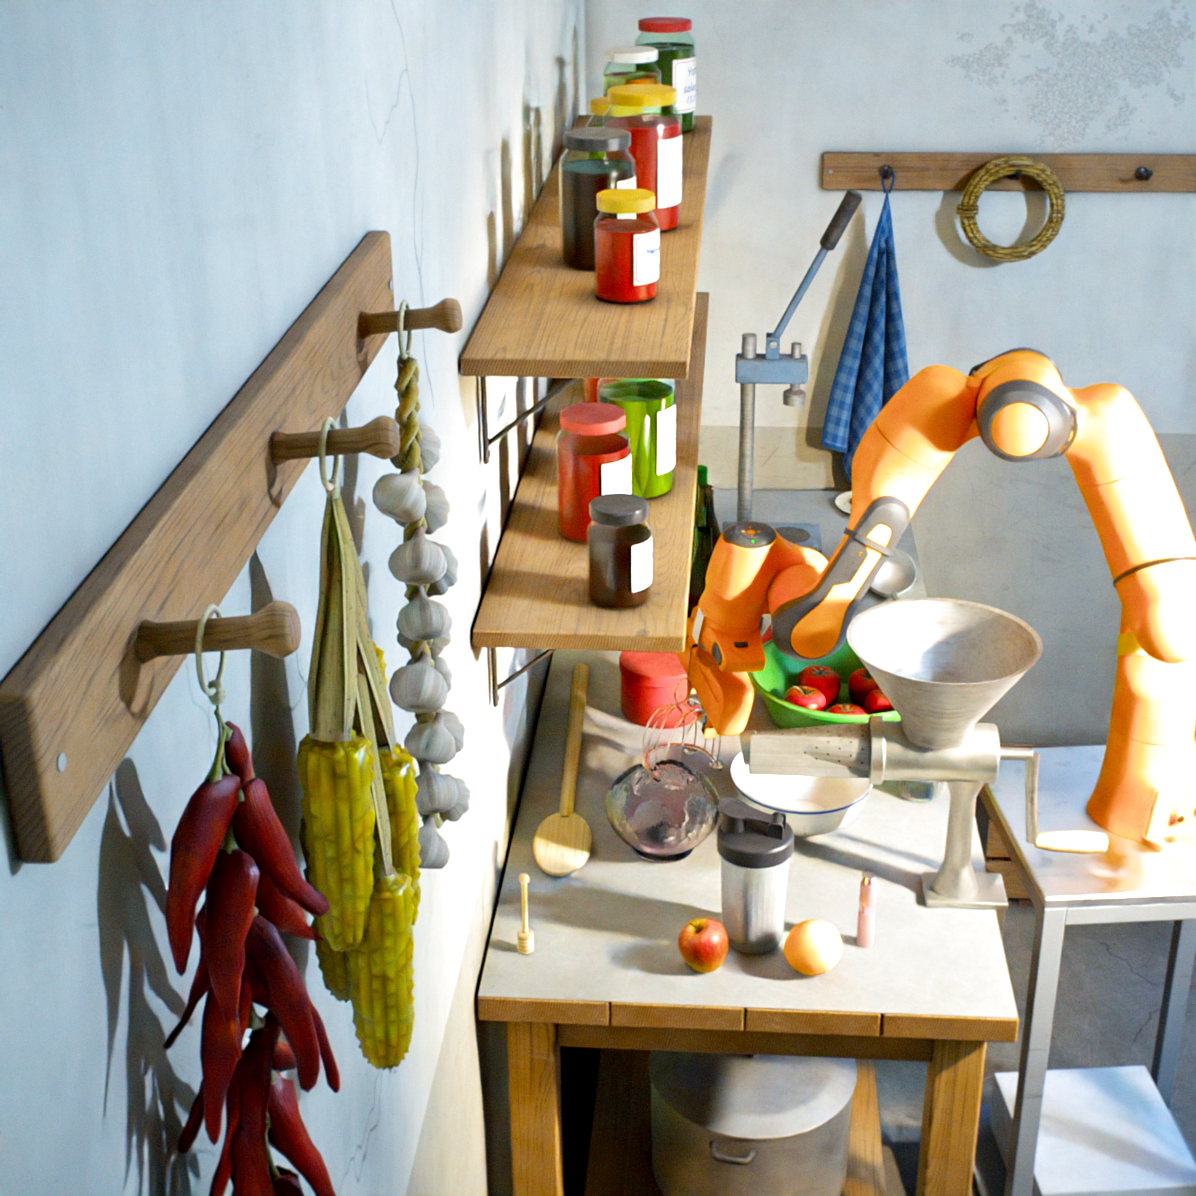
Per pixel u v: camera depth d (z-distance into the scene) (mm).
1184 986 2780
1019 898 3636
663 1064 2591
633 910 2254
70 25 768
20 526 727
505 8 2181
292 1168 1222
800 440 3619
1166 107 3290
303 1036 896
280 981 886
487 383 2100
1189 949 2750
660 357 1852
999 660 2176
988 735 2164
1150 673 2321
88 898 815
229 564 969
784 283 3485
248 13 1045
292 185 1158
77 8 776
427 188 1662
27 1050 747
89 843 815
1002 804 2470
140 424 871
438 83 1709
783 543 2376
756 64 3313
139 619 823
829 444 3536
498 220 2163
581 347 1886
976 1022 2059
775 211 3426
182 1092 966
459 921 1977
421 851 1437
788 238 3447
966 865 2247
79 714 749
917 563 3226
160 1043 925
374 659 1124
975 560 3701
